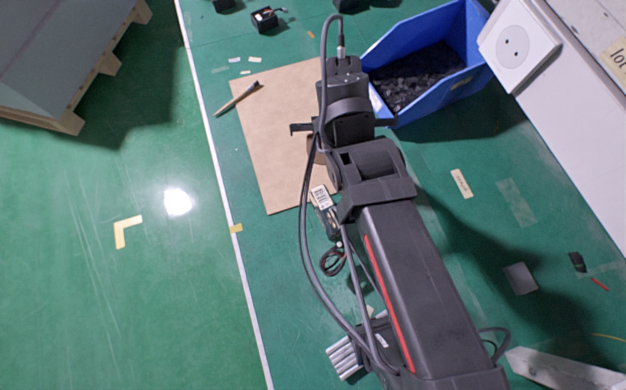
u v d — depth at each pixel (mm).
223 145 768
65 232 1493
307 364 595
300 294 641
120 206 1541
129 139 1679
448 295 219
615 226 316
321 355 601
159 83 1815
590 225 695
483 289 645
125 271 1427
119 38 1800
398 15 930
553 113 344
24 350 1309
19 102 1468
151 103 1764
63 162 1629
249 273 657
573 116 323
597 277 655
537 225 695
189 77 1831
